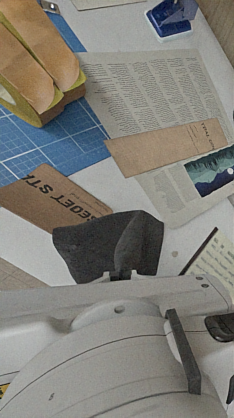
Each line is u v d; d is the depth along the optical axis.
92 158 0.328
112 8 0.348
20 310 0.122
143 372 0.066
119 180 0.354
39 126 0.267
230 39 0.461
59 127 0.304
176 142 0.411
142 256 0.356
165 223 0.402
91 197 0.323
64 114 0.308
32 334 0.099
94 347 0.073
